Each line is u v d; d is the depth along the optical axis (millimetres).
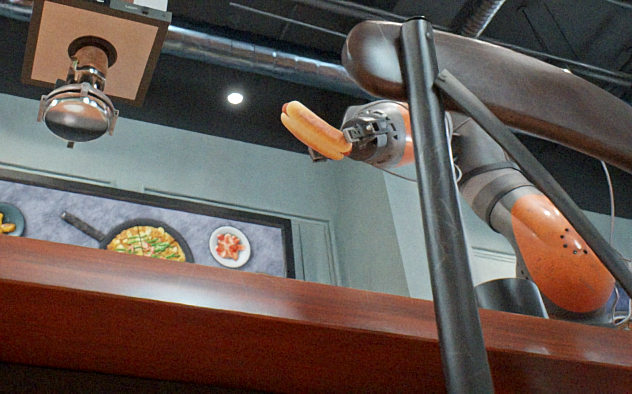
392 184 3040
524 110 579
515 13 3798
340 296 598
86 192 2940
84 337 579
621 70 3850
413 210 2963
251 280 581
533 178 507
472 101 540
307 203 3403
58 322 559
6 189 2837
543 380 659
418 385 662
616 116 650
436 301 447
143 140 3362
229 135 3577
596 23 3860
